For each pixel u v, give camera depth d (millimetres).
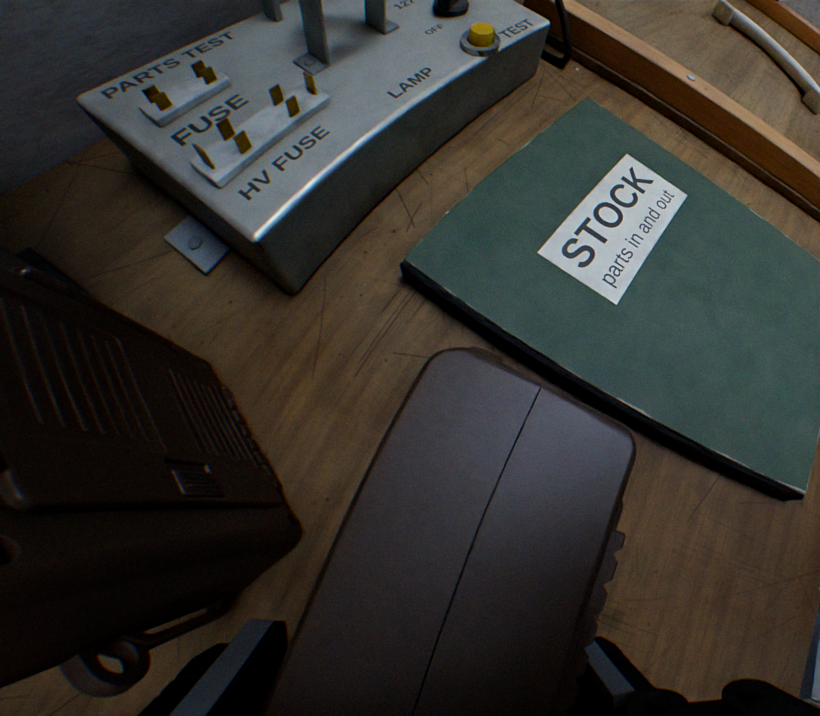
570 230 233
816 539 252
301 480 113
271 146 112
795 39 605
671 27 415
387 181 180
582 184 252
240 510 72
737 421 241
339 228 155
